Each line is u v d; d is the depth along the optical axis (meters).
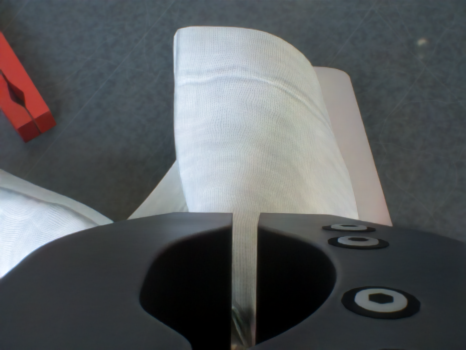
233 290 0.158
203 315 0.119
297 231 0.117
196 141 0.186
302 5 0.310
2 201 0.220
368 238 0.108
